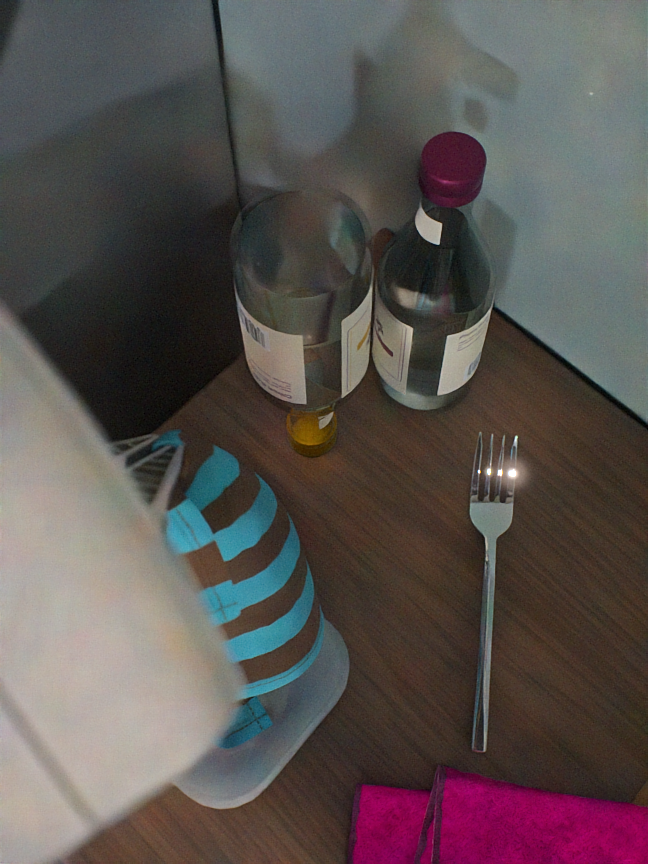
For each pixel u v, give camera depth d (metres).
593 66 0.522
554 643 0.647
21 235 0.728
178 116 0.772
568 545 0.671
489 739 0.625
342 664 0.644
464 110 0.619
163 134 0.772
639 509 0.680
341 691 0.637
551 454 0.696
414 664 0.643
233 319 1.042
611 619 0.652
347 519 0.680
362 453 0.698
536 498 0.684
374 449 0.699
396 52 0.627
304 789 0.616
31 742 0.130
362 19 0.629
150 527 0.140
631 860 0.585
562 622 0.652
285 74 0.733
